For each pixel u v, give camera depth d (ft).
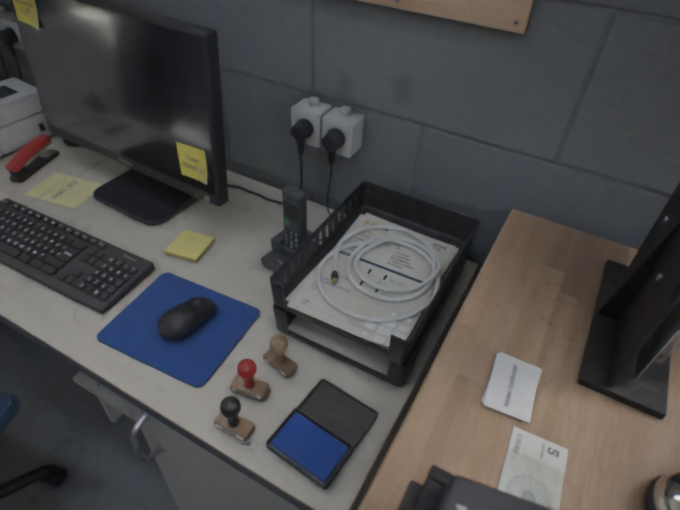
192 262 3.353
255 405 2.582
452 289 3.256
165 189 3.881
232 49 3.510
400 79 3.006
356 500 2.303
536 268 2.567
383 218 3.420
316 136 3.371
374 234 3.278
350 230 3.301
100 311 2.970
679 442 1.881
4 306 3.010
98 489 4.576
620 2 2.251
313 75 3.300
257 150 3.982
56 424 5.027
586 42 2.408
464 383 2.038
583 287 2.477
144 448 4.877
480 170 3.096
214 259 3.383
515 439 1.862
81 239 3.387
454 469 1.772
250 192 3.951
